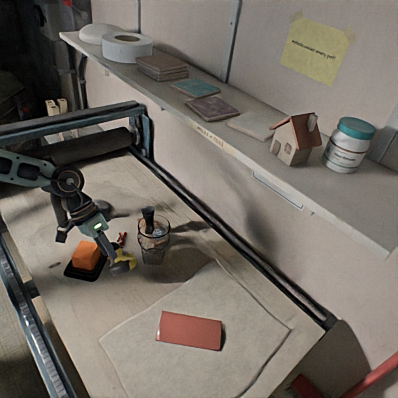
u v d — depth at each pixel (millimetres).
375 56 585
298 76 723
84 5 1348
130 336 732
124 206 1080
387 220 494
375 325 799
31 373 1368
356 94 637
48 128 1058
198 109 707
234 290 871
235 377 691
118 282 843
